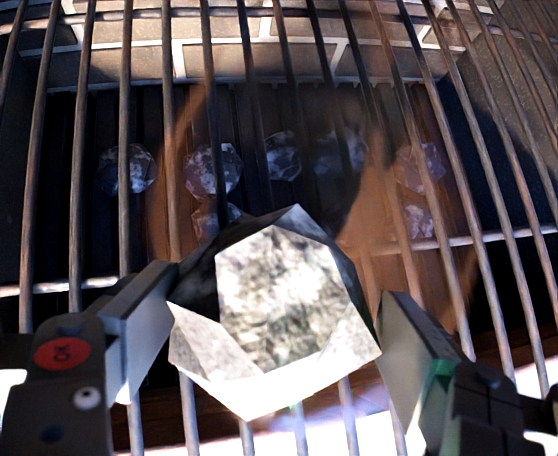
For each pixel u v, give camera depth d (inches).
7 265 11.65
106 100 16.28
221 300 3.17
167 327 3.89
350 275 3.81
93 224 14.58
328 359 3.54
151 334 3.33
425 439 2.66
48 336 2.21
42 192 15.06
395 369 3.39
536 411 2.33
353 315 3.45
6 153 12.07
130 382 2.86
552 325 11.94
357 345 3.61
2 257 11.38
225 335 3.17
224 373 3.35
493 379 2.29
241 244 3.27
